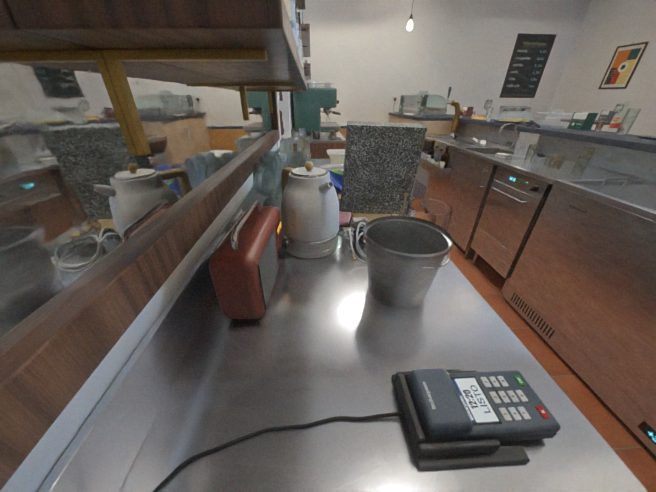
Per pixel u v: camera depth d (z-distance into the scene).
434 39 3.904
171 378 0.385
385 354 0.432
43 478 0.211
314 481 0.287
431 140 2.846
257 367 0.411
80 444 0.234
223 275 0.421
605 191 1.266
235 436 0.326
